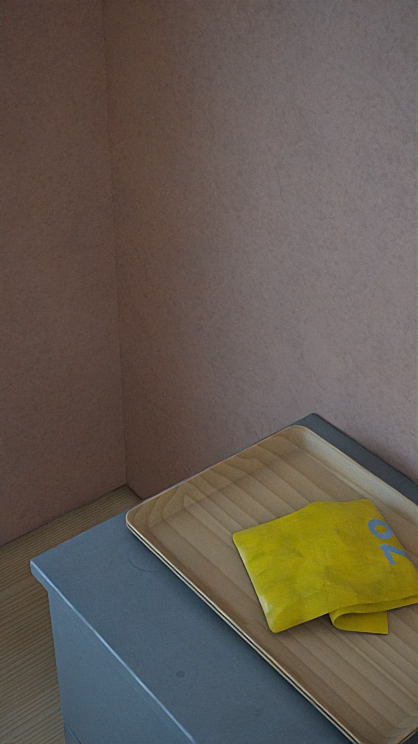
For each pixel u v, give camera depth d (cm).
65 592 108.7
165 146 141.0
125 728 111.0
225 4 120.4
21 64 136.9
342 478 122.7
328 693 97.1
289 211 124.8
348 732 91.3
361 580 106.0
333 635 102.9
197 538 114.1
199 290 147.4
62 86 142.6
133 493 188.4
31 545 177.1
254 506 118.6
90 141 150.1
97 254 161.0
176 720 95.6
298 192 122.2
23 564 173.3
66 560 112.6
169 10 129.3
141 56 137.8
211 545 113.3
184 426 165.6
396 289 114.9
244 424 150.8
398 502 117.7
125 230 157.9
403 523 116.4
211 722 95.5
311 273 125.8
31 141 143.5
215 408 155.8
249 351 142.8
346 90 109.9
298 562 108.2
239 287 139.1
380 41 103.7
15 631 161.3
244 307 139.9
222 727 95.0
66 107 144.7
